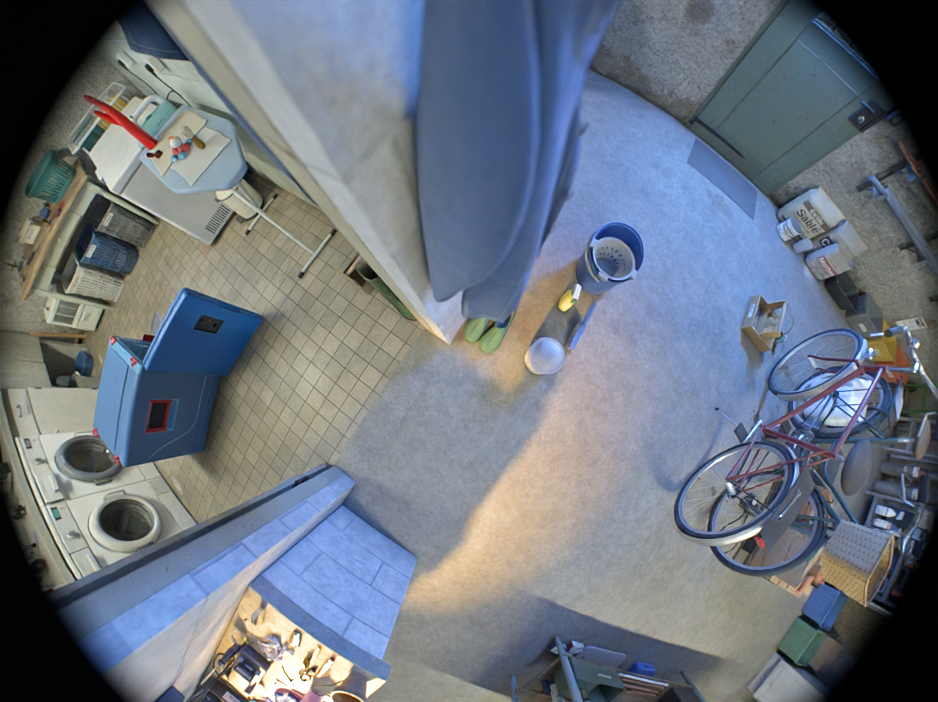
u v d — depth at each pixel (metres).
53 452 0.703
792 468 0.742
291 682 0.522
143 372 0.852
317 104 0.153
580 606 1.268
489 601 1.283
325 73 0.137
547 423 1.390
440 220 0.283
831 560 0.506
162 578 0.315
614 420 1.388
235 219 1.544
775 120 1.033
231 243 1.523
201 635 0.392
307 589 0.718
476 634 1.253
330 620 0.656
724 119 1.318
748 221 1.524
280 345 1.441
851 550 0.459
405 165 0.301
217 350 1.228
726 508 1.311
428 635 1.252
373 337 1.441
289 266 1.491
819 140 0.895
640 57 1.334
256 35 0.081
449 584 1.297
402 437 1.388
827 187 1.078
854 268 1.267
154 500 1.141
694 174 1.560
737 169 1.582
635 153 1.570
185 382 1.135
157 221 1.546
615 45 1.354
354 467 1.370
